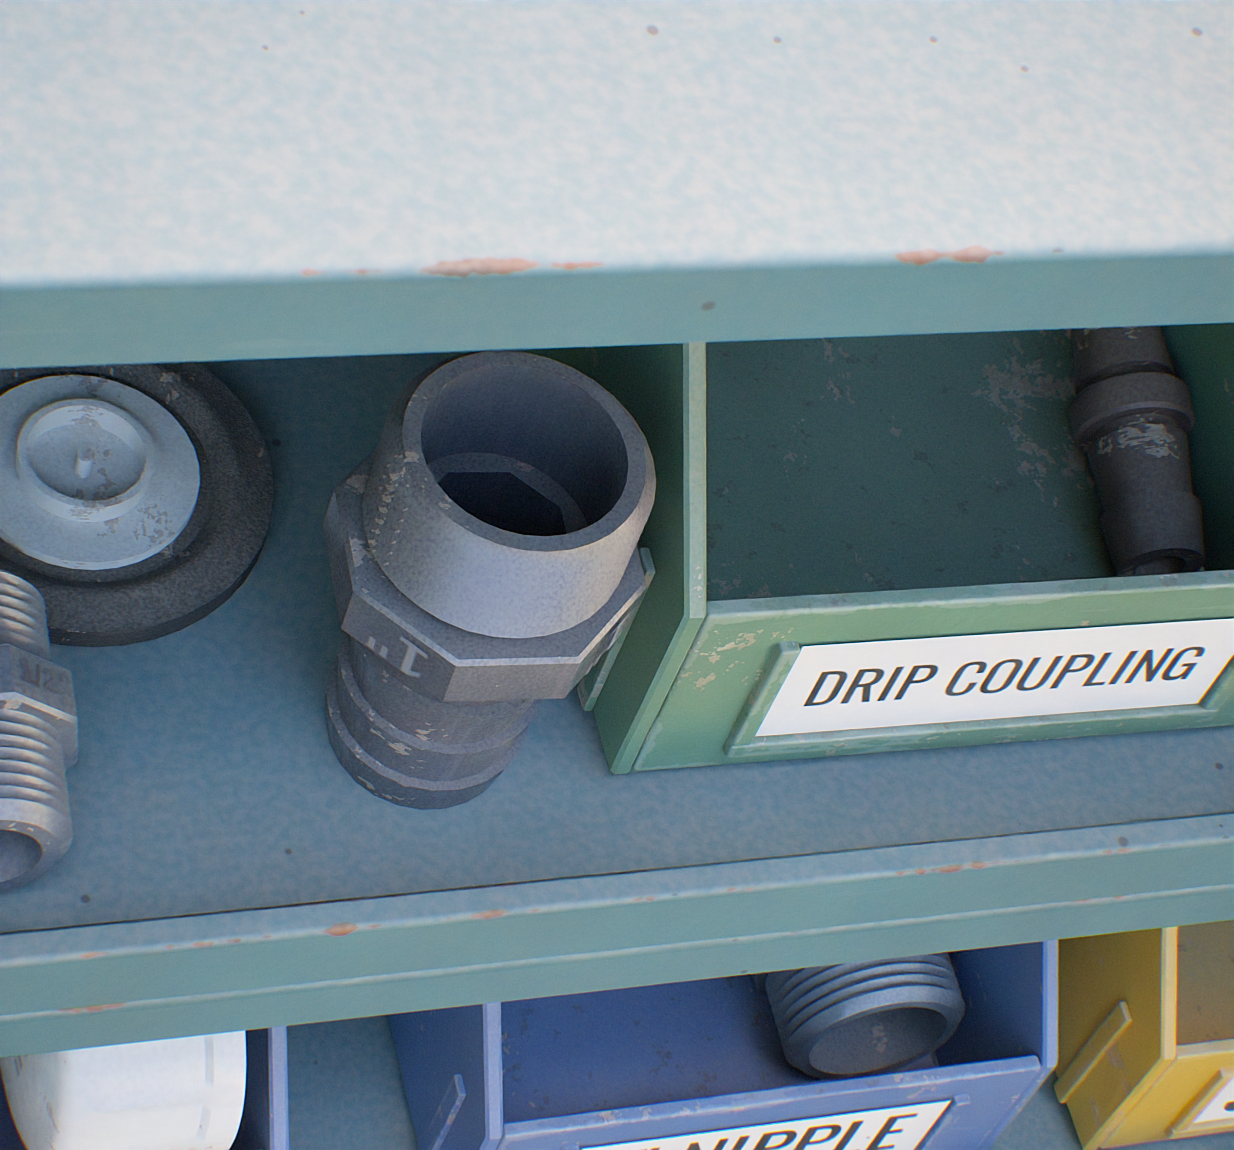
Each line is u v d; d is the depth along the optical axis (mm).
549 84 266
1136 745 454
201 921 384
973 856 418
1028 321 278
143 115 253
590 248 257
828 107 273
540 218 257
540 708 432
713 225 262
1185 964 610
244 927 385
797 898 412
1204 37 291
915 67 279
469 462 395
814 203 266
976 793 442
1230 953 615
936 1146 563
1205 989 608
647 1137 526
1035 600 411
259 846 408
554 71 267
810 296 267
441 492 368
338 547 386
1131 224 275
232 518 429
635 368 406
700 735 420
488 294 256
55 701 386
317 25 264
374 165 256
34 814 378
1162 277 277
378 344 257
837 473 464
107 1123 471
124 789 408
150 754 412
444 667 379
